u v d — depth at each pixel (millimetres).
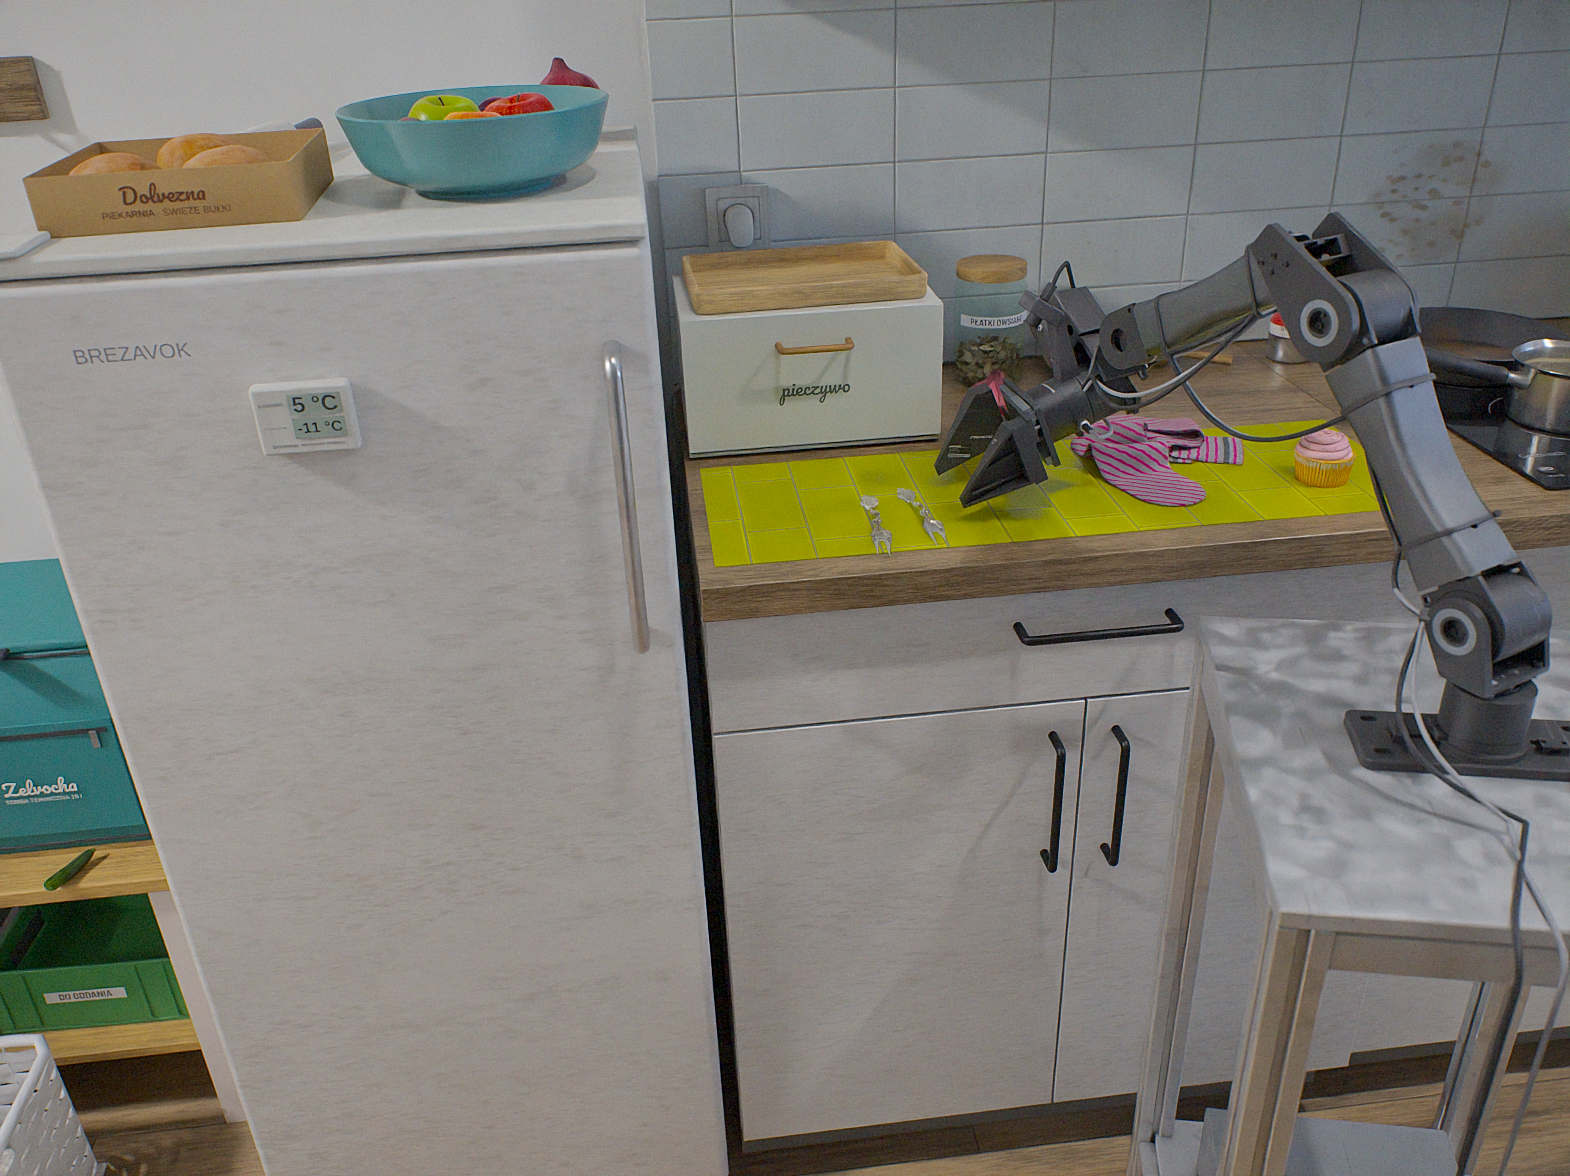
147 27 1500
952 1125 1738
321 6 1511
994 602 1292
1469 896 892
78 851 1633
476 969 1410
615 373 1071
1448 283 1828
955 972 1520
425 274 1063
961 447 1392
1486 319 1759
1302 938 904
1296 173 1730
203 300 1052
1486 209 1784
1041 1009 1564
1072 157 1686
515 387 1115
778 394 1480
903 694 1330
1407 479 1003
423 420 1119
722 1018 1927
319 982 1393
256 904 1336
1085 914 1501
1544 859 923
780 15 1567
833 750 1352
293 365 1084
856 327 1454
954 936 1493
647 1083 1520
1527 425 1493
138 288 1042
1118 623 1320
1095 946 1526
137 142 1242
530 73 1570
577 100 1266
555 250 1071
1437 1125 1500
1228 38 1639
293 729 1245
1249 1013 968
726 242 1672
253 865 1313
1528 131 1740
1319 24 1644
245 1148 1753
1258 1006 939
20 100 1506
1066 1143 1710
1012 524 1322
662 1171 1593
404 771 1282
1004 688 1341
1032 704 1358
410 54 1545
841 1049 1556
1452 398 1586
